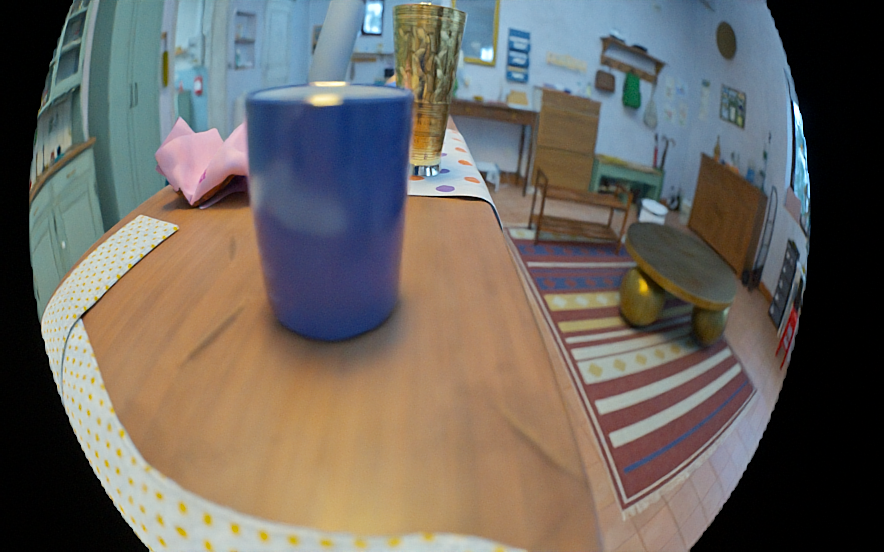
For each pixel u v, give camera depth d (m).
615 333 1.633
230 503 0.068
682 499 0.597
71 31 0.638
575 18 3.199
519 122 3.261
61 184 0.814
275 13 4.641
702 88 3.081
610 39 3.047
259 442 0.094
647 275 1.548
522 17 3.248
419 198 0.314
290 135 0.110
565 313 1.810
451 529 0.076
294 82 6.058
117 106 1.374
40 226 0.527
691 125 3.467
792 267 0.998
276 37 4.877
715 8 2.303
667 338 1.538
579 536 0.066
